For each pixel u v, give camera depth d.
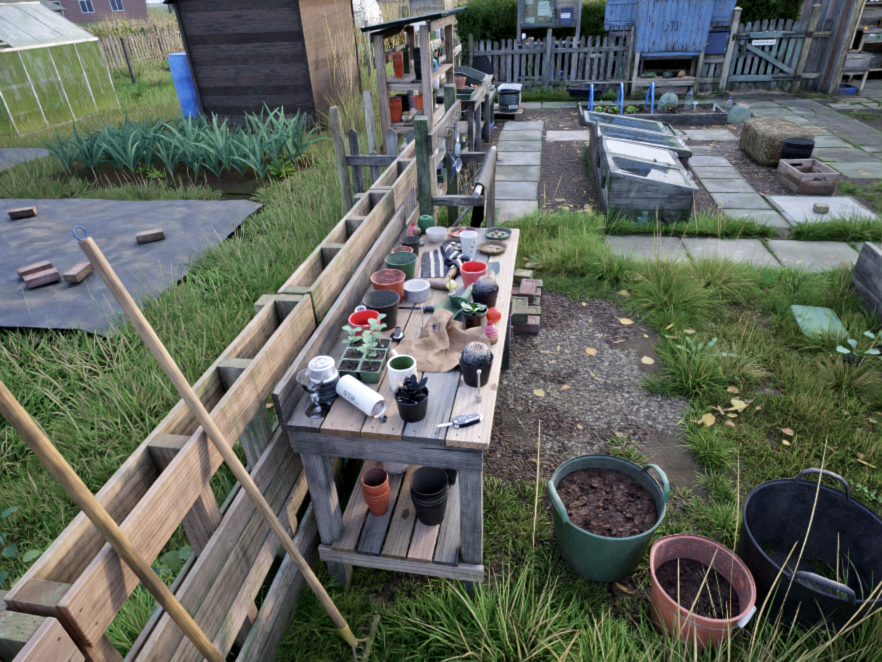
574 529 1.837
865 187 5.297
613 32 10.840
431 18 4.126
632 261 3.886
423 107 4.534
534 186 5.808
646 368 3.026
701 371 2.841
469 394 1.637
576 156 6.737
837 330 3.072
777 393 2.797
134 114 9.855
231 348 1.597
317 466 1.672
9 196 6.033
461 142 6.026
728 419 2.645
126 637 1.777
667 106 8.318
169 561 1.566
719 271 3.727
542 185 5.834
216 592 1.383
